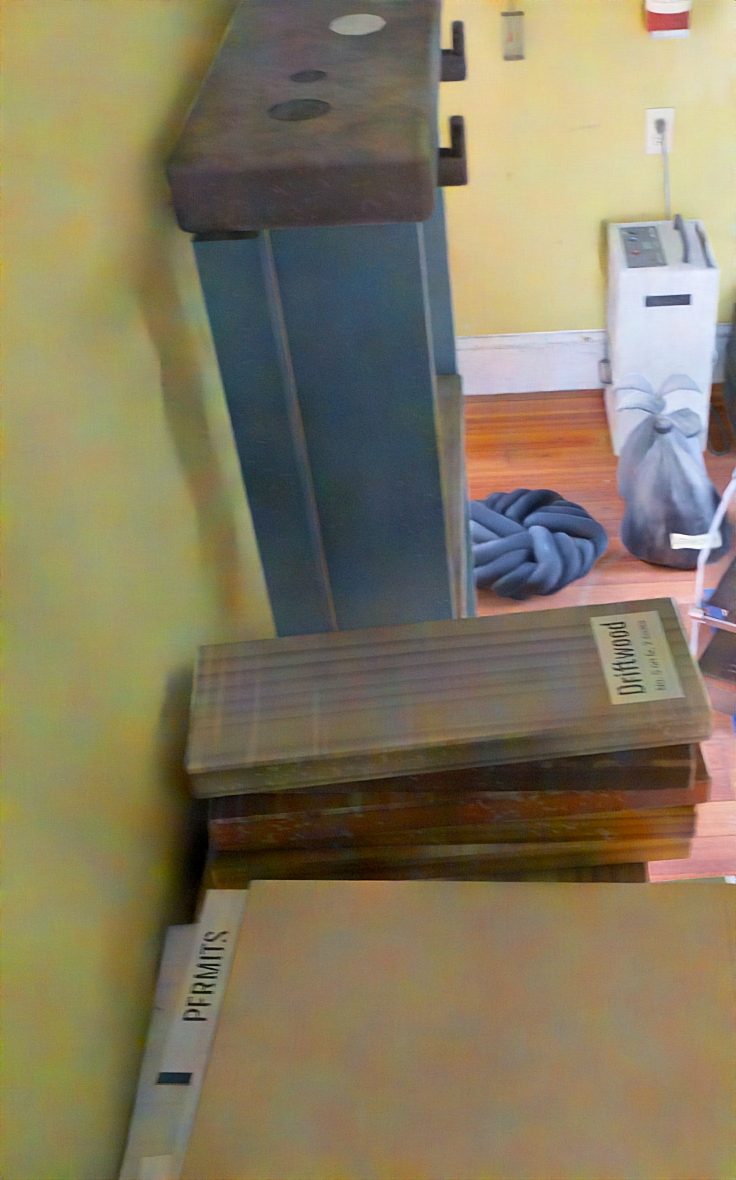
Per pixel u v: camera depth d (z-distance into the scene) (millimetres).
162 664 550
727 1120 441
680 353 3160
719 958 491
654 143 3221
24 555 399
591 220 3365
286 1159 437
